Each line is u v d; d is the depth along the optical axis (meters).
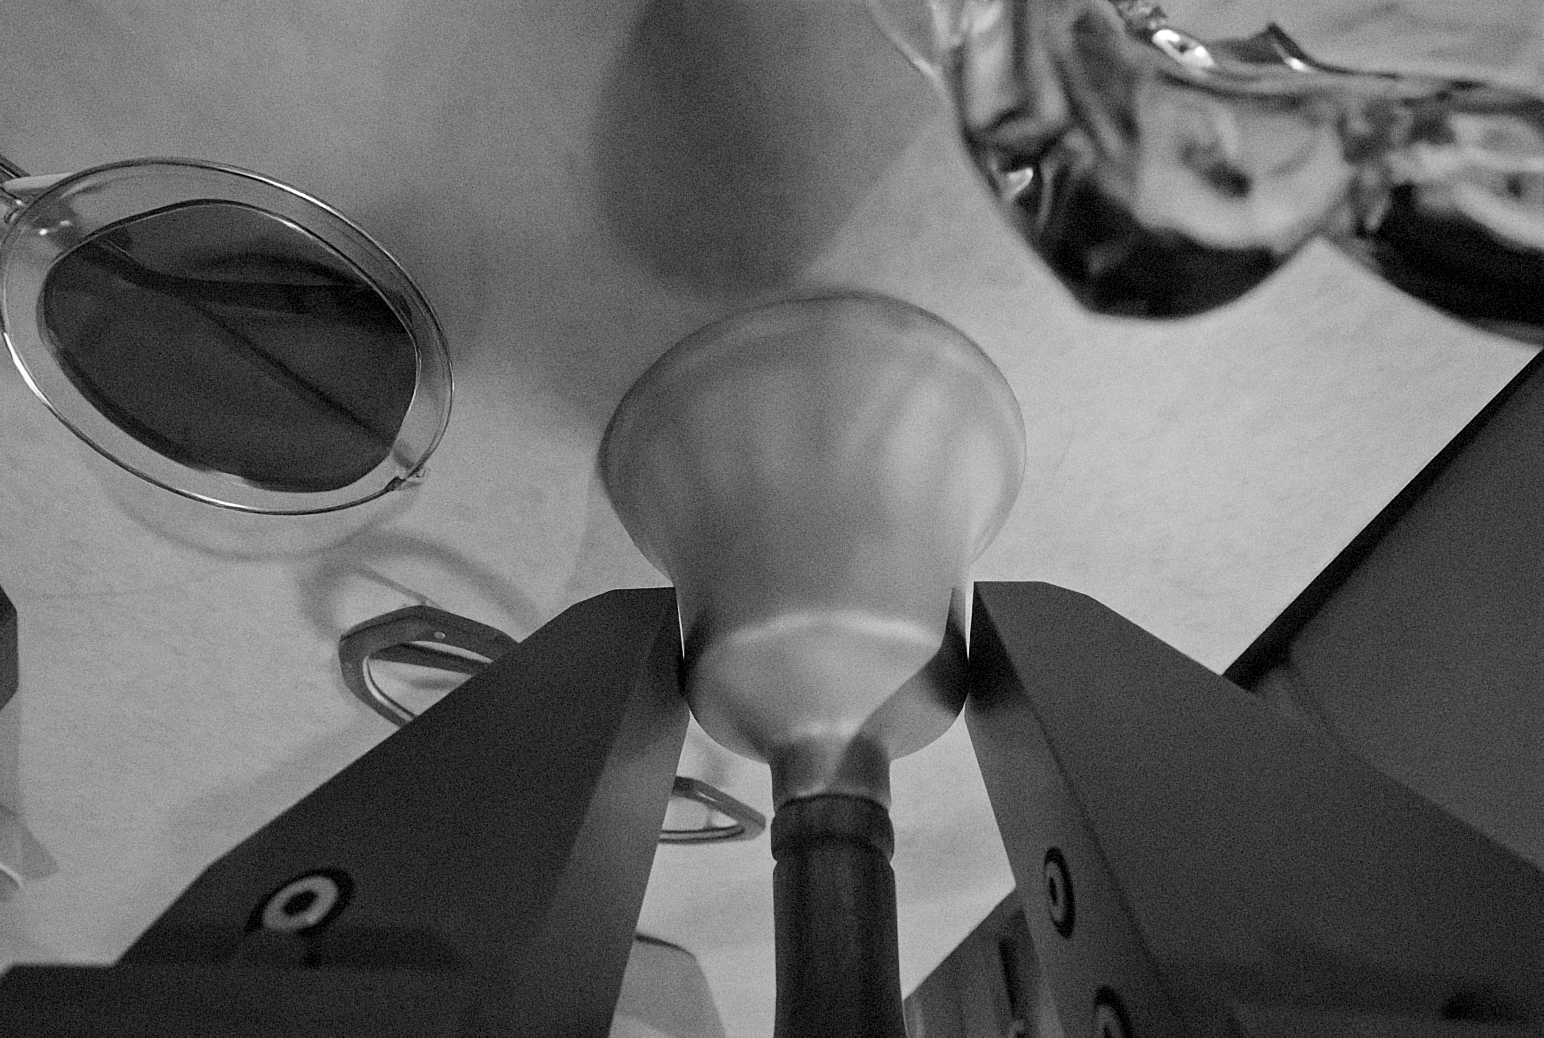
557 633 0.103
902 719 0.105
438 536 0.165
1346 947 0.052
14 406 0.141
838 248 0.113
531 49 0.094
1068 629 0.095
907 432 0.117
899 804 0.264
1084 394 0.131
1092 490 0.148
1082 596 0.103
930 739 0.116
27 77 0.099
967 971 2.116
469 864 0.064
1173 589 0.170
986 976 1.970
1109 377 0.128
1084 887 0.064
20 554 0.175
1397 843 0.060
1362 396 0.129
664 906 0.364
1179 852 0.060
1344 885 0.056
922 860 0.305
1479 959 0.050
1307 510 0.150
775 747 0.105
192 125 0.103
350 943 0.057
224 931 0.060
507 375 0.132
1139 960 0.053
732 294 0.119
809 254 0.114
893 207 0.108
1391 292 0.115
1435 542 0.831
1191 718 0.076
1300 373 0.126
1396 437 0.136
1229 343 0.122
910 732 0.108
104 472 0.154
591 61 0.095
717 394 0.121
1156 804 0.065
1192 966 0.051
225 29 0.094
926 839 0.288
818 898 0.089
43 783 0.277
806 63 0.095
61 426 0.145
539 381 0.133
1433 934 0.052
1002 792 0.094
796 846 0.095
